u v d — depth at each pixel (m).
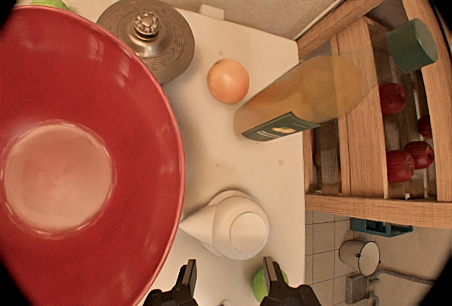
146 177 0.245
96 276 0.202
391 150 0.459
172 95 0.336
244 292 0.331
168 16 0.274
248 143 0.371
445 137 0.266
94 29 0.169
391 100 0.448
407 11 0.315
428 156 0.476
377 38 0.495
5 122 0.231
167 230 0.174
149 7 0.266
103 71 0.213
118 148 0.282
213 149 0.347
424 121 0.543
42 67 0.211
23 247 0.220
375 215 0.353
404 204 0.308
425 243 1.279
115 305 0.157
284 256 0.365
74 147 0.273
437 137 0.277
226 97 0.320
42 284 0.191
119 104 0.241
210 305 0.310
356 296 1.434
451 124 0.258
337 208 0.432
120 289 0.171
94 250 0.237
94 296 0.178
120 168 0.283
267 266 0.195
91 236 0.255
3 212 0.225
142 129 0.237
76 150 0.274
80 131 0.278
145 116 0.221
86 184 0.272
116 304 0.157
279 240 0.366
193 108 0.345
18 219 0.235
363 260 1.448
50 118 0.262
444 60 0.264
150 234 0.198
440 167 0.270
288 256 0.368
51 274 0.206
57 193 0.258
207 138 0.346
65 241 0.247
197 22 0.369
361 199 0.383
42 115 0.256
